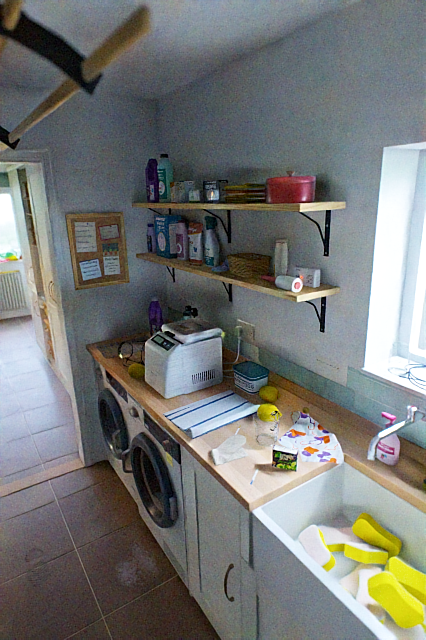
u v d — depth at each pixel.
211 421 1.722
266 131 1.779
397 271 1.538
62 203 2.407
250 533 1.356
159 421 1.797
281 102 1.674
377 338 1.570
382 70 1.292
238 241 2.098
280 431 1.644
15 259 6.464
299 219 1.711
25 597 1.957
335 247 1.579
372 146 1.369
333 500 1.519
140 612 1.870
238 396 1.931
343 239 1.540
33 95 2.201
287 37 1.586
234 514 1.408
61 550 2.212
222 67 1.948
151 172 2.484
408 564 1.335
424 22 1.163
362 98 1.368
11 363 4.767
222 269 1.989
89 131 2.395
